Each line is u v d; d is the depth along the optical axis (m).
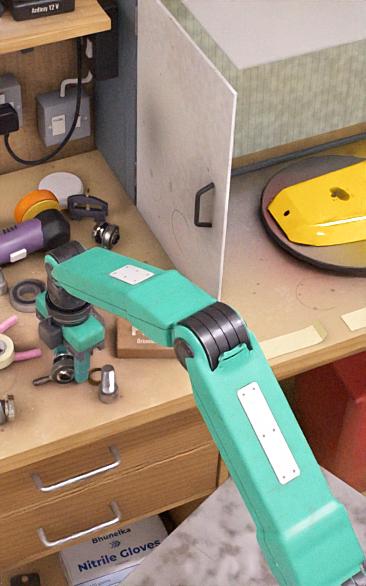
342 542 1.314
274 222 1.984
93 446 1.795
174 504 2.019
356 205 1.969
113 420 1.713
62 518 1.894
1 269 1.868
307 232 1.935
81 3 1.759
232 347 1.295
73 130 2.011
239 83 1.976
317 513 1.305
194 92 1.641
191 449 1.924
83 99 2.035
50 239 1.921
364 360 2.234
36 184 2.086
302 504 1.302
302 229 1.936
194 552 1.635
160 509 2.010
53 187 2.044
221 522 1.671
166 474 1.941
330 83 2.071
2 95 1.948
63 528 1.915
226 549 1.640
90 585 2.217
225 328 1.293
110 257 1.509
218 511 1.685
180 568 1.616
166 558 1.627
